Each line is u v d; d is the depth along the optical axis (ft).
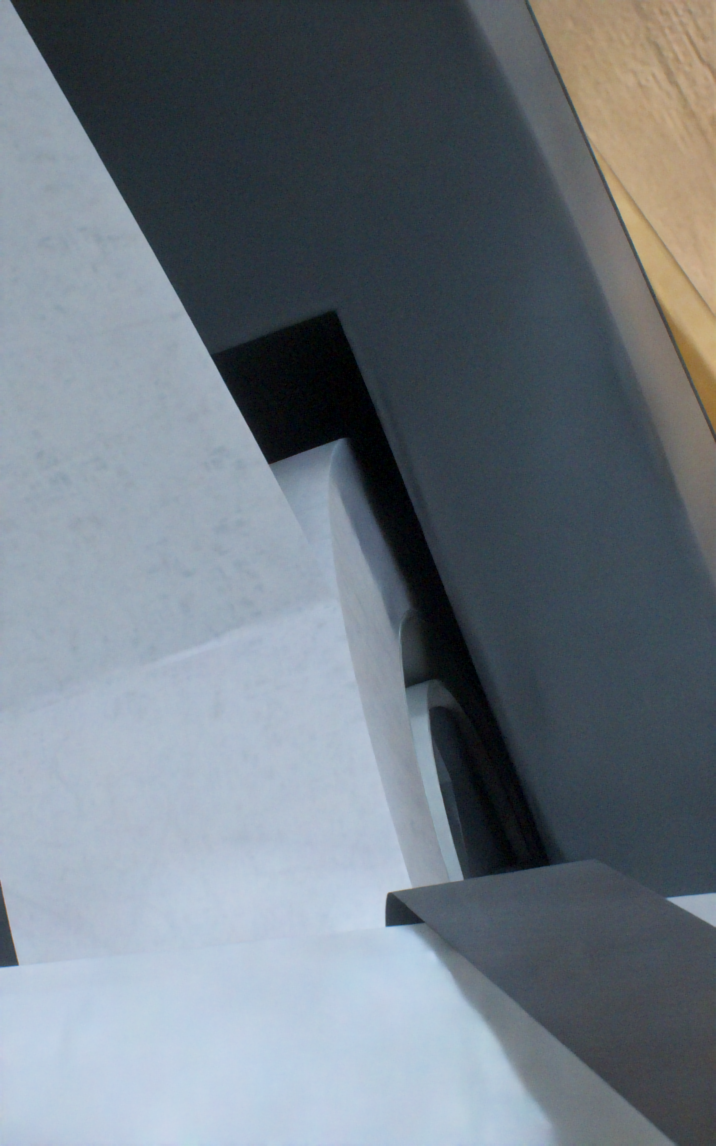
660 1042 0.273
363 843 0.451
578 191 0.492
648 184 1.566
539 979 0.311
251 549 0.465
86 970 0.371
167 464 0.452
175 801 0.462
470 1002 0.346
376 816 0.452
